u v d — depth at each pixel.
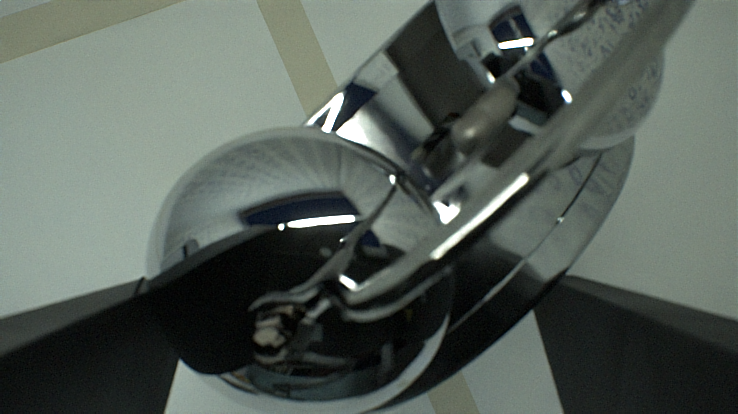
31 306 0.194
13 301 0.193
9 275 0.194
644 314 0.070
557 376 0.099
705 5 0.238
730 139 0.235
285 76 0.212
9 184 0.196
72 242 0.197
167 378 0.096
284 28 0.212
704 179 0.232
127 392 0.079
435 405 0.210
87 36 0.203
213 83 0.208
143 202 0.201
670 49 0.234
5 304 0.193
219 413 0.200
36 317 0.067
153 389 0.090
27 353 0.055
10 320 0.066
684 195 0.230
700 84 0.235
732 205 0.233
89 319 0.068
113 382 0.075
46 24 0.201
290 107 0.211
